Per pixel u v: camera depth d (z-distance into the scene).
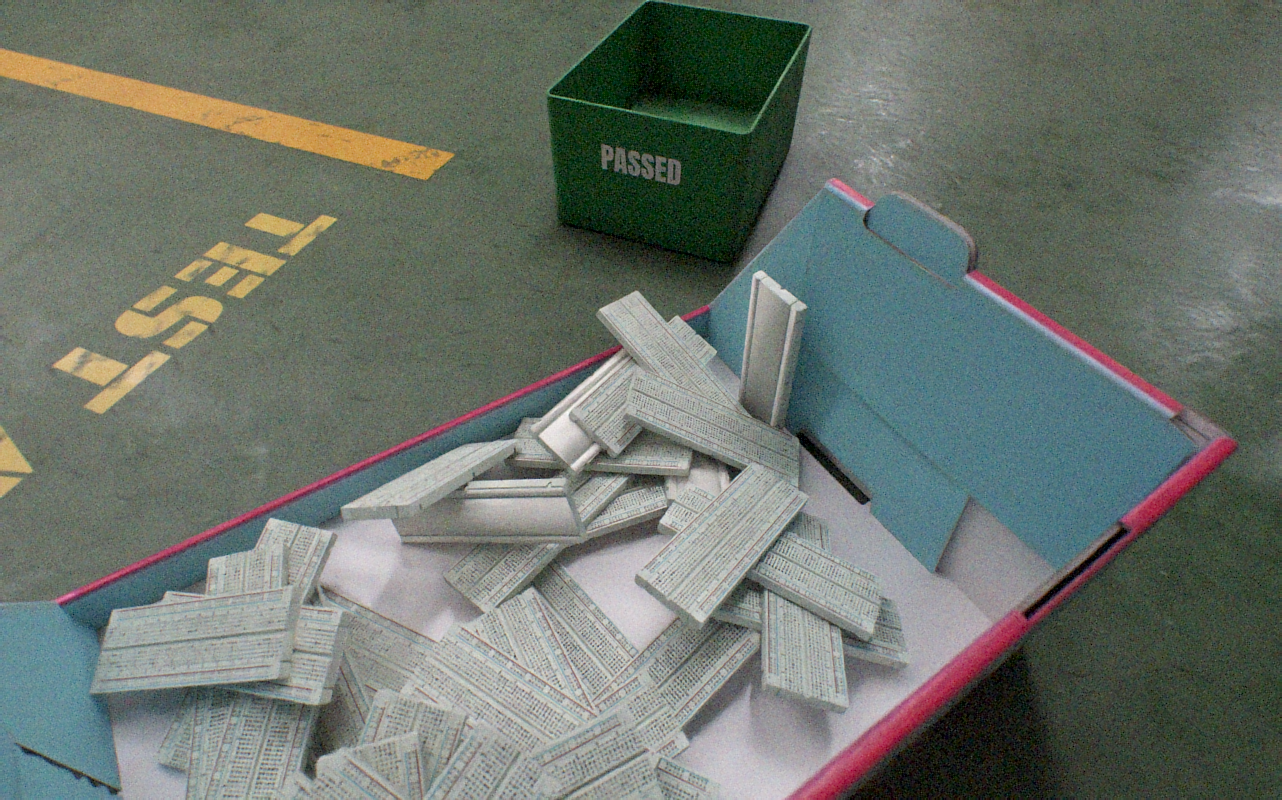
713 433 0.581
